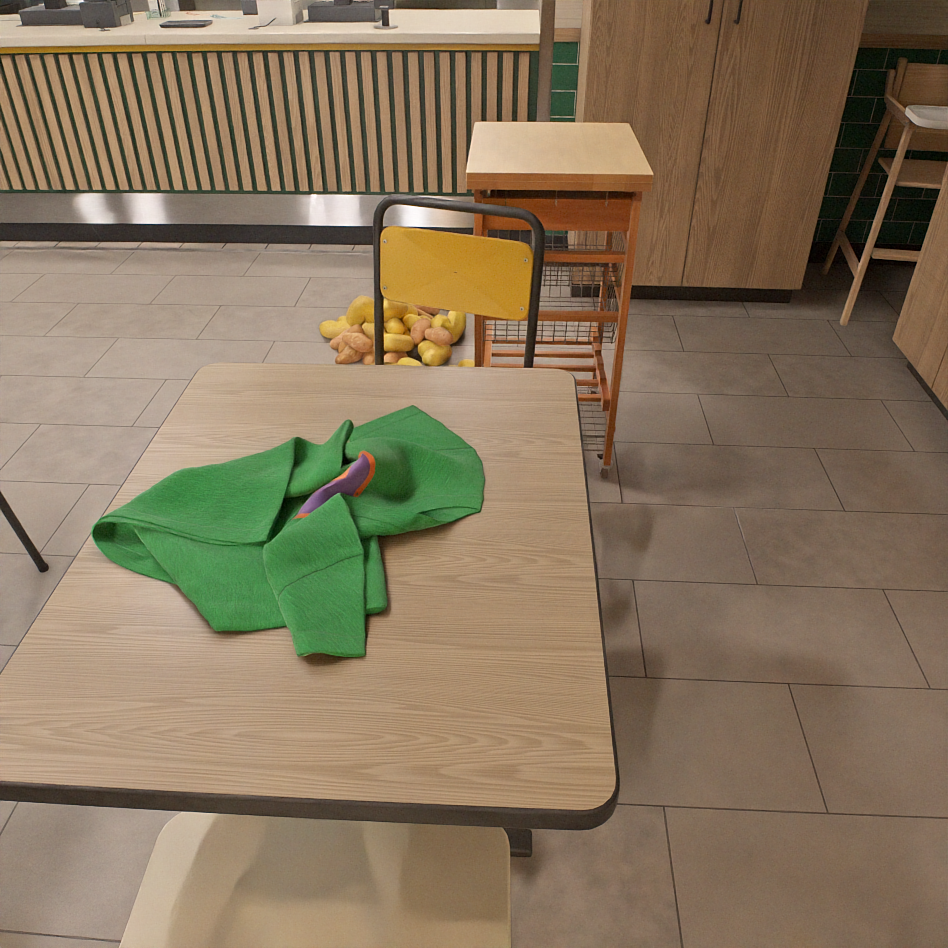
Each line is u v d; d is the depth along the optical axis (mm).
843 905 1326
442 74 3266
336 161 3517
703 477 2296
